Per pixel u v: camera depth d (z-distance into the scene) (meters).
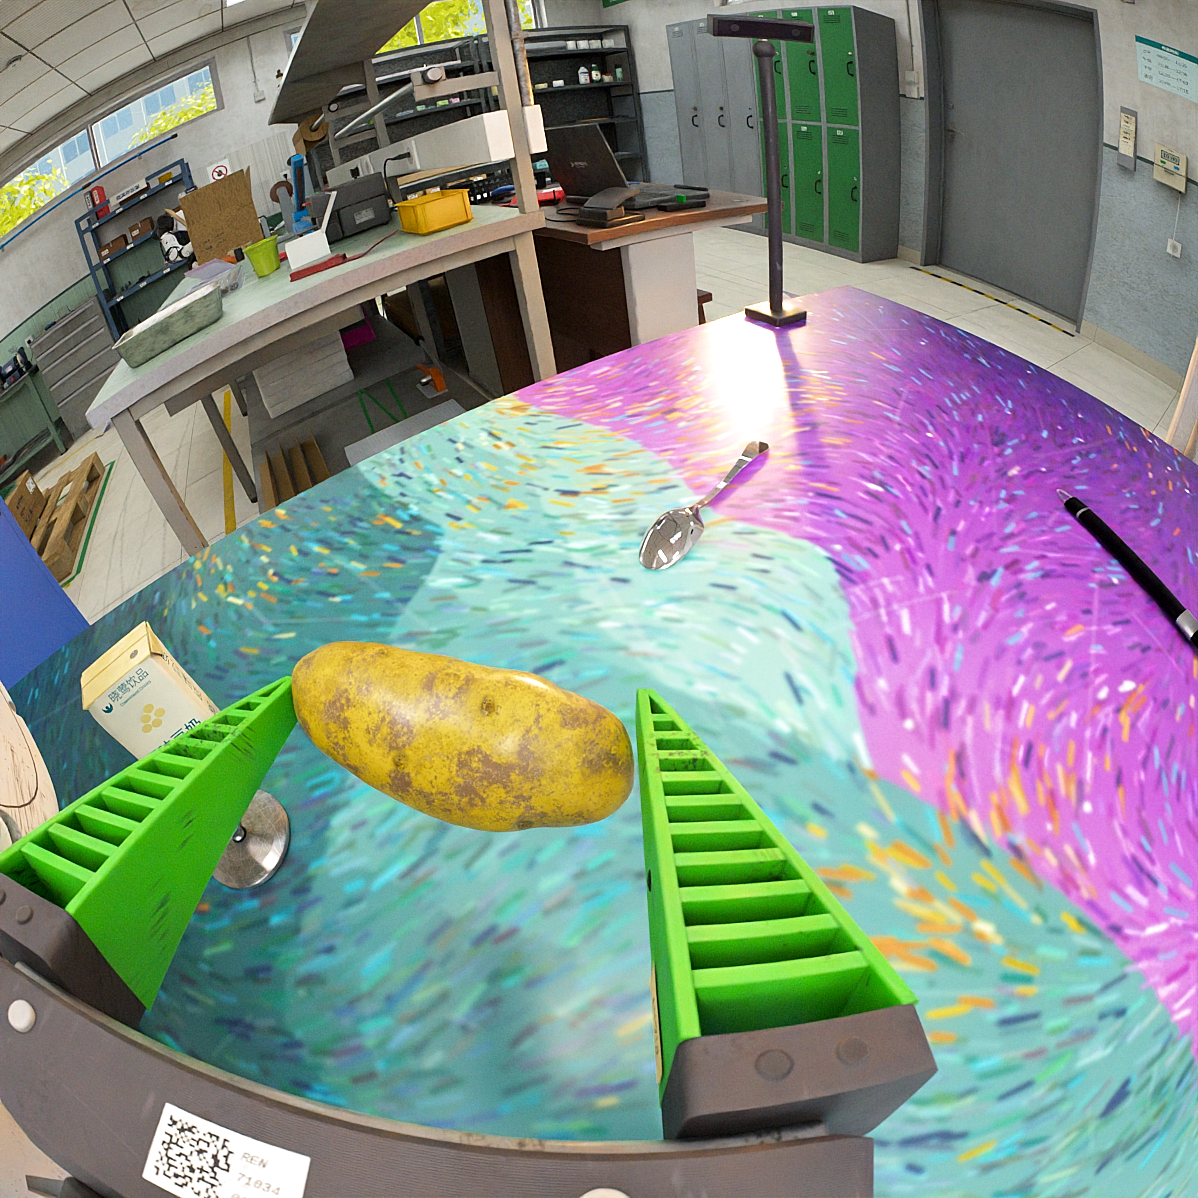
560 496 0.483
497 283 1.738
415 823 0.300
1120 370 2.091
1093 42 1.150
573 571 0.421
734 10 2.773
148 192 2.610
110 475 2.527
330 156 3.614
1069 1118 0.129
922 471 0.459
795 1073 0.055
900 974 0.214
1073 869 0.223
